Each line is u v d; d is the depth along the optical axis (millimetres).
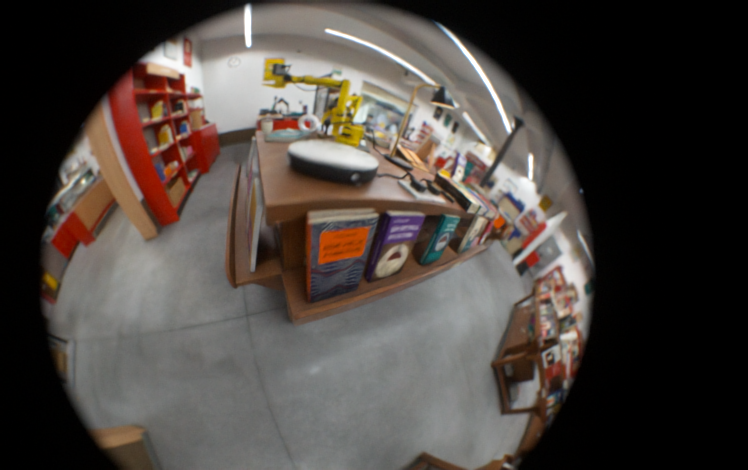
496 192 3573
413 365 891
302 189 247
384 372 860
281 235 333
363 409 720
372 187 295
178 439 375
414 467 388
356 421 673
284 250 365
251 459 450
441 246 481
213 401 620
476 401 663
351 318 1046
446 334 1040
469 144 3731
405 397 762
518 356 546
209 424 525
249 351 840
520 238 2696
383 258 381
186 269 1055
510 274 1942
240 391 697
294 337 931
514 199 1960
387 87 2364
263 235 490
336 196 247
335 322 1018
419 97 2529
